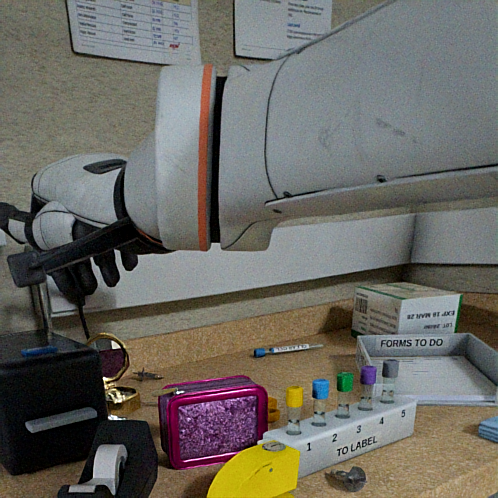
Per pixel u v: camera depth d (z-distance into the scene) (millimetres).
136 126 844
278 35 933
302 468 531
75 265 566
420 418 674
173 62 845
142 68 827
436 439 612
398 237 1174
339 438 550
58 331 861
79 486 402
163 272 880
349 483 524
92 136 812
